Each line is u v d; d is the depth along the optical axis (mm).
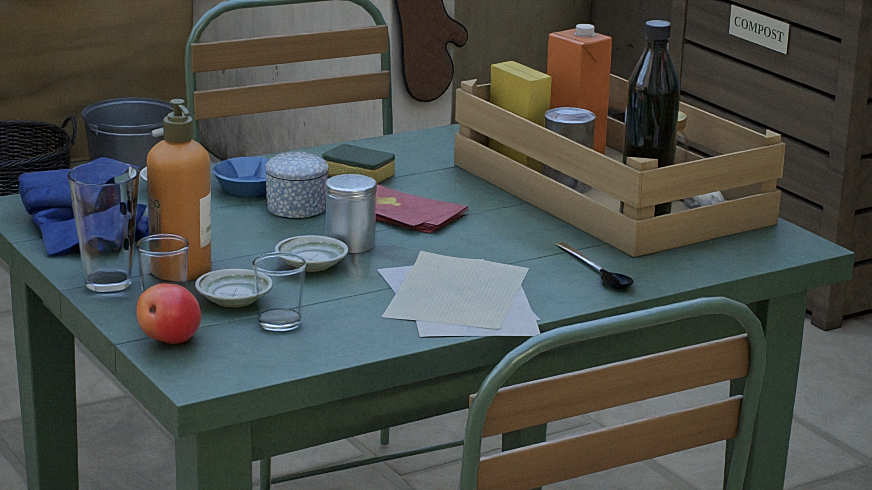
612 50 5254
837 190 4019
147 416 3669
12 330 4037
